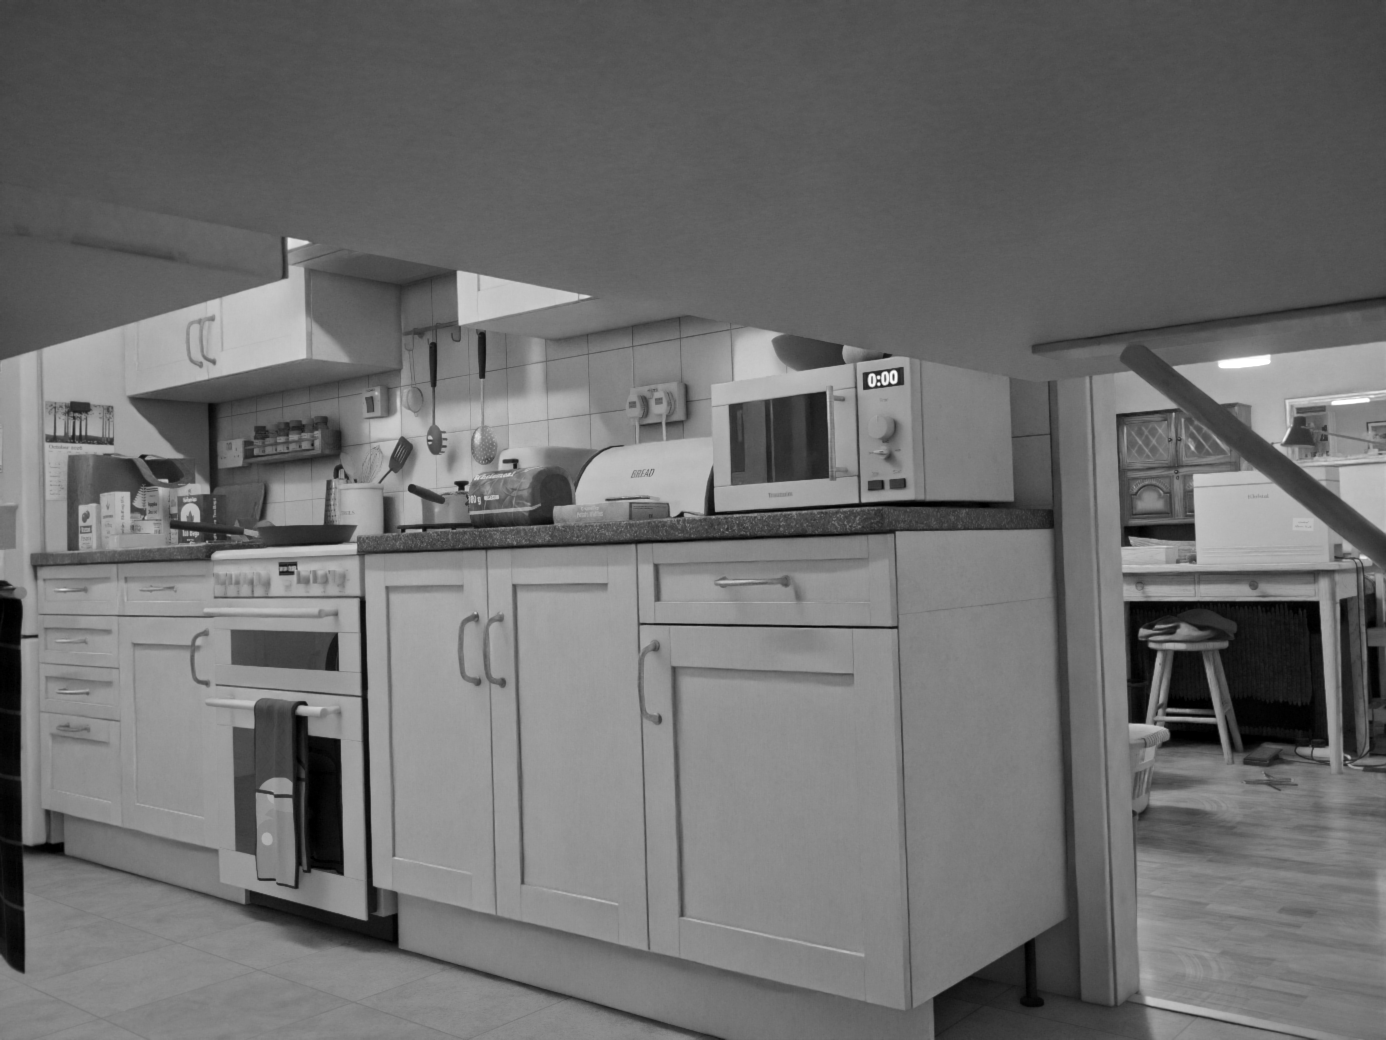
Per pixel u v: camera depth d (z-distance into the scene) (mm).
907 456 2117
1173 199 231
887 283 297
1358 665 4747
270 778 2848
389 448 3656
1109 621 2342
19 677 1190
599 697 2312
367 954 2748
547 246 251
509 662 2455
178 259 255
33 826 3761
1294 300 335
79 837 3749
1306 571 4502
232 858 3073
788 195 220
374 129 180
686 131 185
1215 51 161
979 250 266
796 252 263
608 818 2298
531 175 204
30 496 3793
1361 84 175
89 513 3625
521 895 2434
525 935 2521
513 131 183
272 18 142
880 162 203
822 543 1992
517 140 187
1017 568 2248
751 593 2091
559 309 2821
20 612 1190
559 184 210
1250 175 217
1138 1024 2214
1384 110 186
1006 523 2221
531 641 2427
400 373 3623
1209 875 3169
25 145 182
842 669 1968
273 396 4038
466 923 2635
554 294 2775
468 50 153
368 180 204
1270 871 3188
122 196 208
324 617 2829
